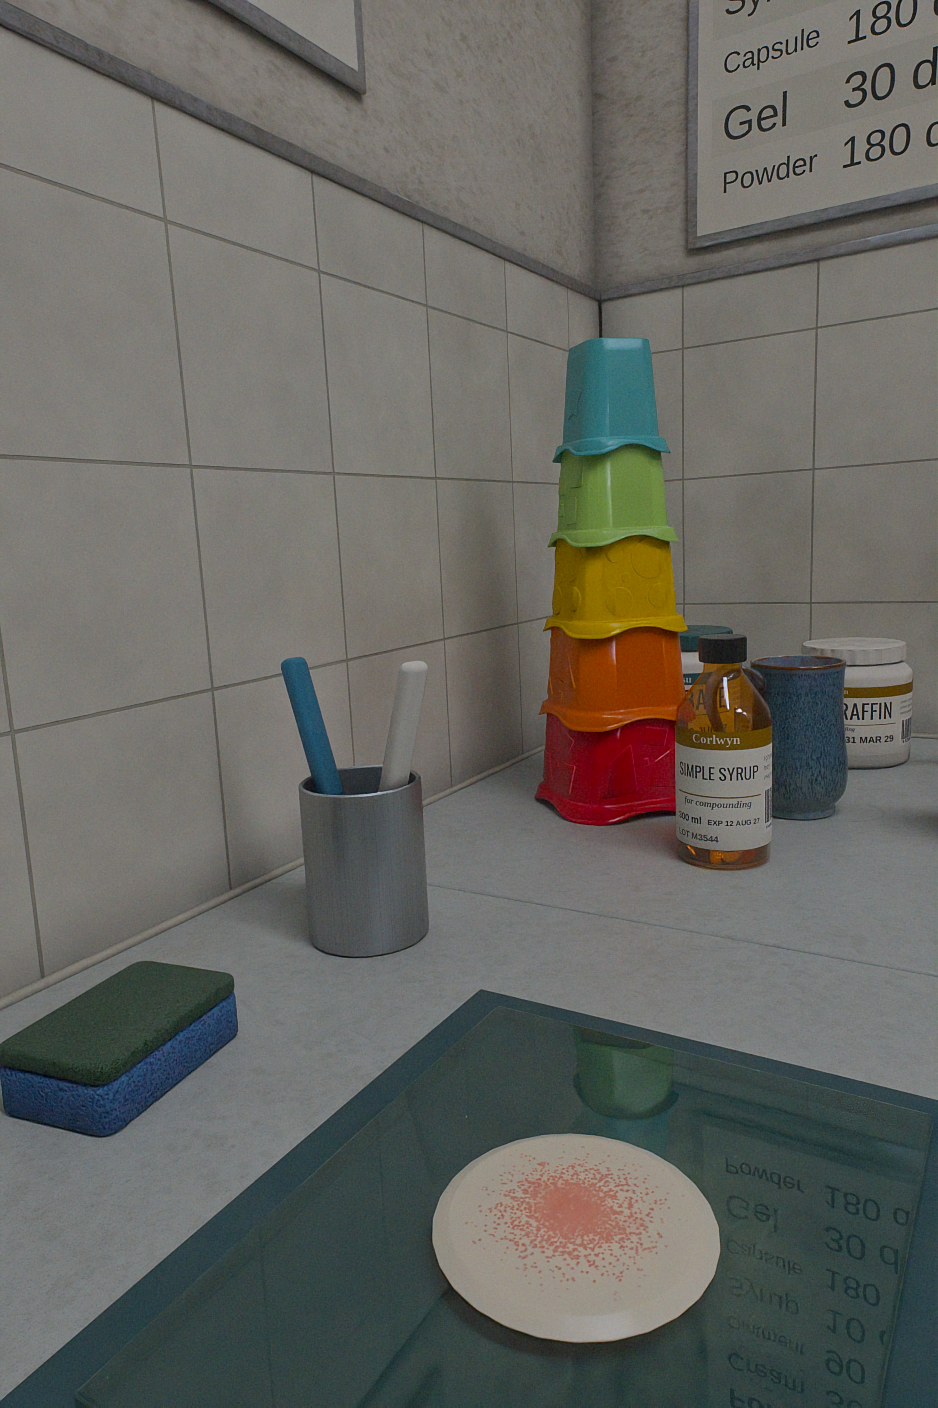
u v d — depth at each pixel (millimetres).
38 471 547
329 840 570
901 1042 462
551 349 1082
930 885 653
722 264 1113
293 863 744
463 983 541
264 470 700
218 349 658
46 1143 417
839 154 1030
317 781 603
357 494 794
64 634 566
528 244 1043
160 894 636
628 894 660
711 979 532
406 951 586
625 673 812
